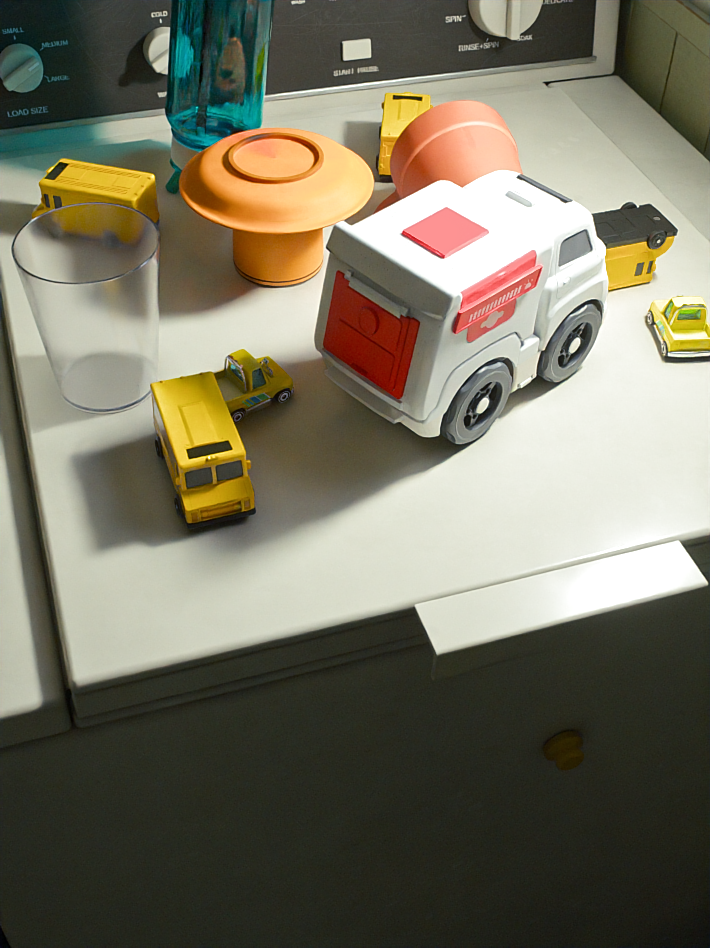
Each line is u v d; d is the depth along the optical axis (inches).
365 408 28.15
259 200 28.95
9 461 27.24
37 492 25.87
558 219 25.98
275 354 29.57
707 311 29.65
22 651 23.28
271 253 30.87
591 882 38.10
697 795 35.85
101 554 24.52
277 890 31.09
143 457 26.70
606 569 24.61
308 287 31.73
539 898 37.60
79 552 24.54
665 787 34.60
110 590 23.82
